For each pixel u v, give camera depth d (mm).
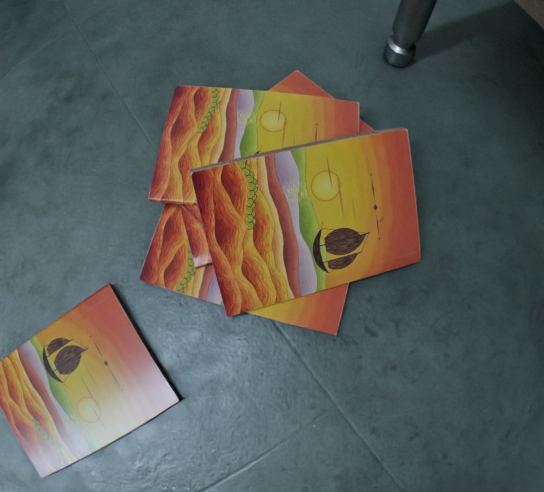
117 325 369
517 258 410
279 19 495
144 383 354
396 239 380
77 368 355
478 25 515
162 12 498
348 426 360
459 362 378
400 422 361
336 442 355
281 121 402
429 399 367
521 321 390
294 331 385
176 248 394
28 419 335
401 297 396
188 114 402
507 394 367
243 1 505
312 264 367
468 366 376
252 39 483
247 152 391
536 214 426
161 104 452
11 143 437
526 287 401
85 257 399
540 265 408
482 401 366
